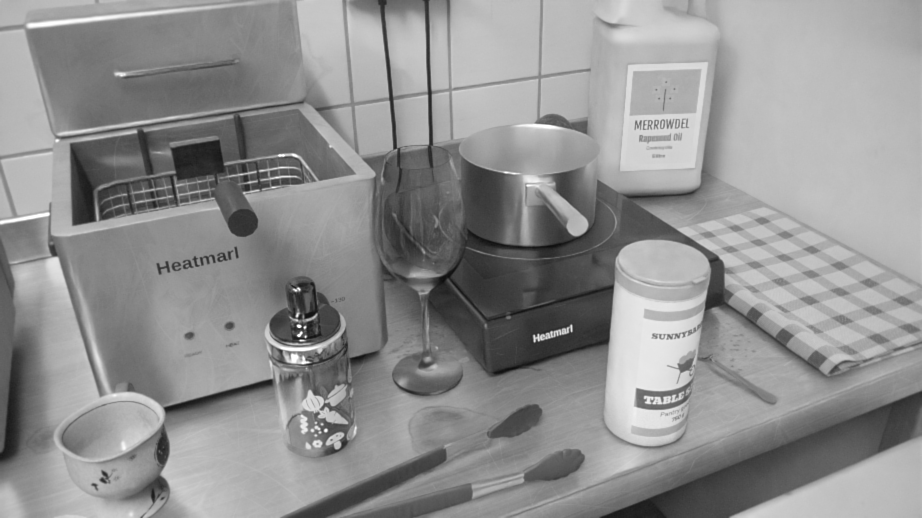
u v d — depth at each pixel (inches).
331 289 28.83
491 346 29.56
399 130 46.06
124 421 25.22
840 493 27.33
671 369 25.20
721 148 46.83
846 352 30.74
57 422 28.38
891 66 35.32
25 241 38.85
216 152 32.71
